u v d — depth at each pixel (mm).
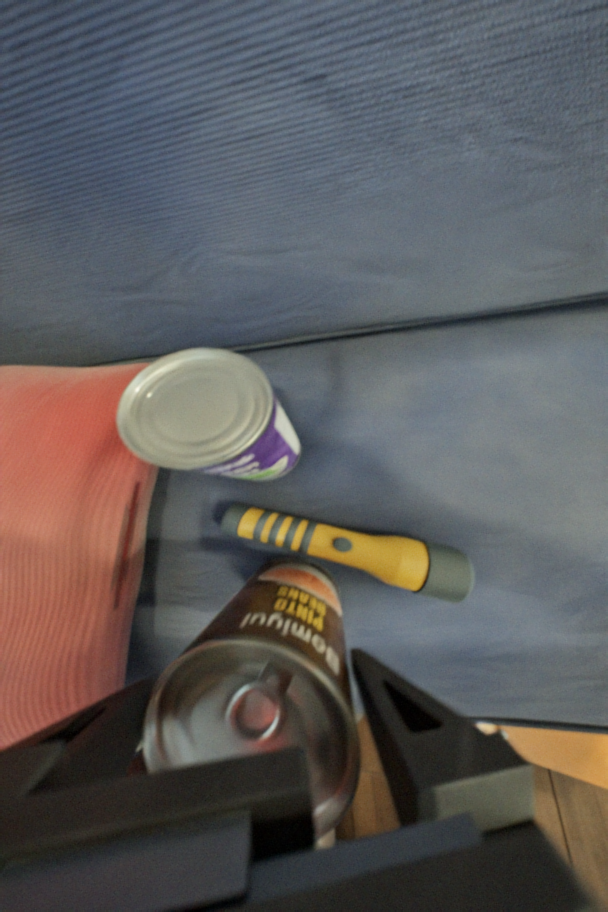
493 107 87
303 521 169
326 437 206
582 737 484
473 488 187
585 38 74
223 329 191
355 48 76
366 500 192
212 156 99
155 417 107
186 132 93
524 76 81
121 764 69
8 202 112
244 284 153
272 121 90
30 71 80
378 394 206
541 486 186
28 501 127
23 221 119
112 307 169
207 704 80
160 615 199
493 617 168
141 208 115
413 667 168
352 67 79
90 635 140
